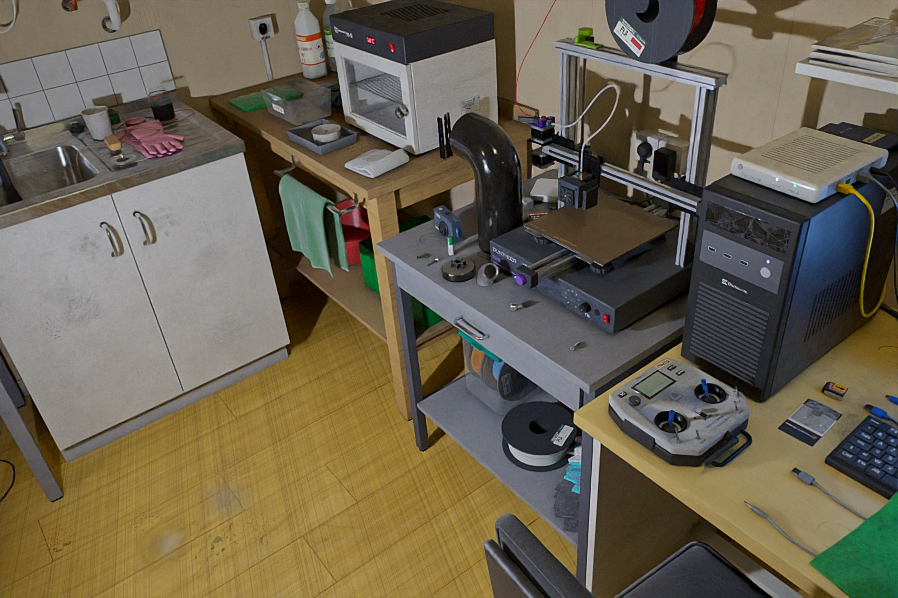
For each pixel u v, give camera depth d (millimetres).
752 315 1205
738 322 1235
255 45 2630
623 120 1874
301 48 2631
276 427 2403
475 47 1965
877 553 1014
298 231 2185
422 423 2197
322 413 2443
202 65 2545
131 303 2182
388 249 1821
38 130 2302
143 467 2296
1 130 2244
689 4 1229
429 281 1696
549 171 2131
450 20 1916
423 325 2282
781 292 1142
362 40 1977
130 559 2008
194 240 2223
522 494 1833
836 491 1109
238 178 2227
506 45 2118
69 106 2332
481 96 2048
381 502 2110
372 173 1904
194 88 2560
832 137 1225
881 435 1166
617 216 1613
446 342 2716
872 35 1185
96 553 2033
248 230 2322
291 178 2124
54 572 1991
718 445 1175
